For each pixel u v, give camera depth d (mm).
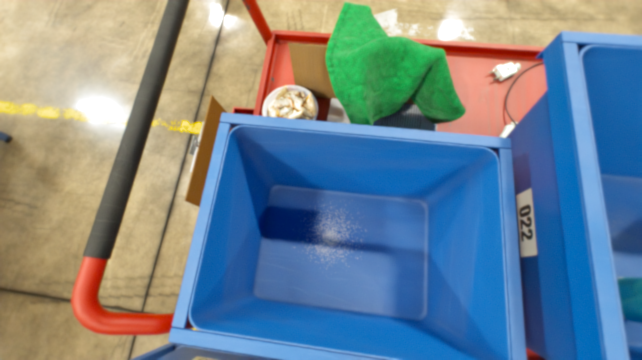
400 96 557
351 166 493
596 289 265
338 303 546
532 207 402
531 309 387
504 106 649
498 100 654
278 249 580
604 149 513
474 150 400
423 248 567
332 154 463
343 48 517
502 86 663
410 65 519
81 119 1651
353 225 586
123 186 413
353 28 531
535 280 383
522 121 446
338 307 543
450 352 372
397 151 429
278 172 556
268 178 578
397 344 378
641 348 495
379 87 535
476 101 656
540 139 396
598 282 266
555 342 336
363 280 556
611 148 508
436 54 504
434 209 558
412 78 529
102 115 1652
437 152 417
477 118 644
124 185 414
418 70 518
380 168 486
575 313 285
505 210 367
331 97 672
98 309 380
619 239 554
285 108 607
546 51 367
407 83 537
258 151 486
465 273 427
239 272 490
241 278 500
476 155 410
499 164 385
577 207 295
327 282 558
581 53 335
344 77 500
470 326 399
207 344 340
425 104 604
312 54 547
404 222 583
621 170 567
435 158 433
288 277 564
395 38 503
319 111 668
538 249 382
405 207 591
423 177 496
